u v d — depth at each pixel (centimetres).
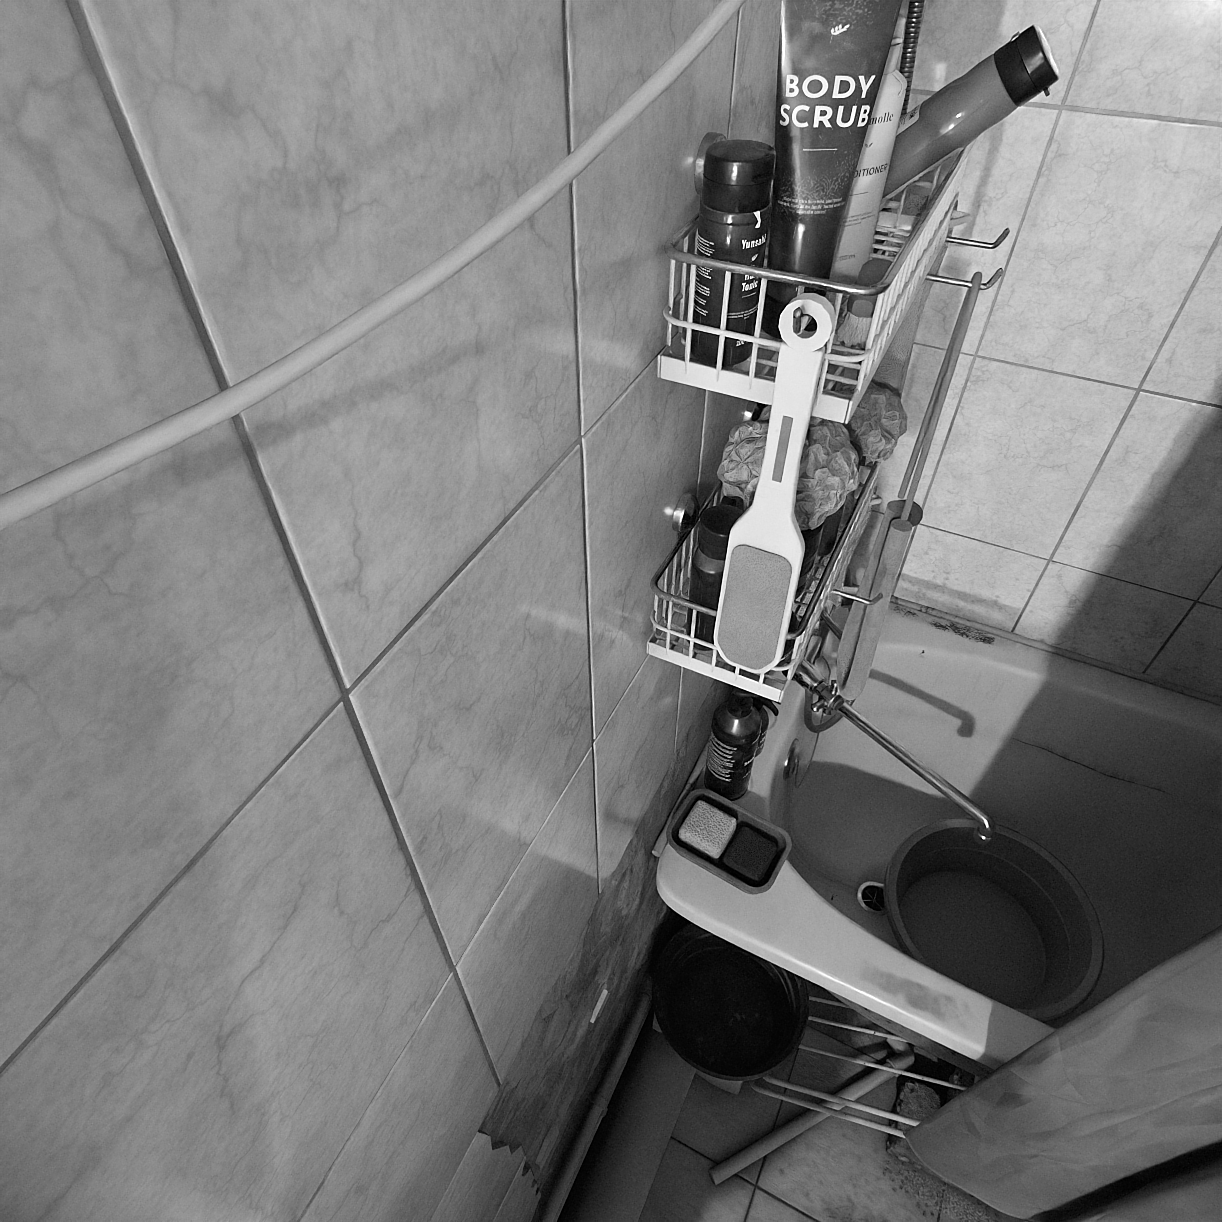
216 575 24.8
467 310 32.1
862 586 81.1
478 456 36.4
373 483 30.2
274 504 26.3
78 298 18.5
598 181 38.1
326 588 29.7
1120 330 101.9
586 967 99.1
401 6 24.2
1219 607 119.7
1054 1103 83.2
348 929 39.7
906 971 100.9
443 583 37.2
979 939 142.8
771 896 107.8
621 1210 130.0
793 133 45.0
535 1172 112.7
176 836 26.9
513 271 34.1
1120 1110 78.5
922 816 157.9
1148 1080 72.3
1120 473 113.4
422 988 50.8
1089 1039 73.9
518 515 41.8
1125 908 145.8
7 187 16.5
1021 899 146.6
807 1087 146.4
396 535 32.6
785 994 138.4
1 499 16.3
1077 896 136.3
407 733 38.7
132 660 23.0
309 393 25.9
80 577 20.7
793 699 130.8
